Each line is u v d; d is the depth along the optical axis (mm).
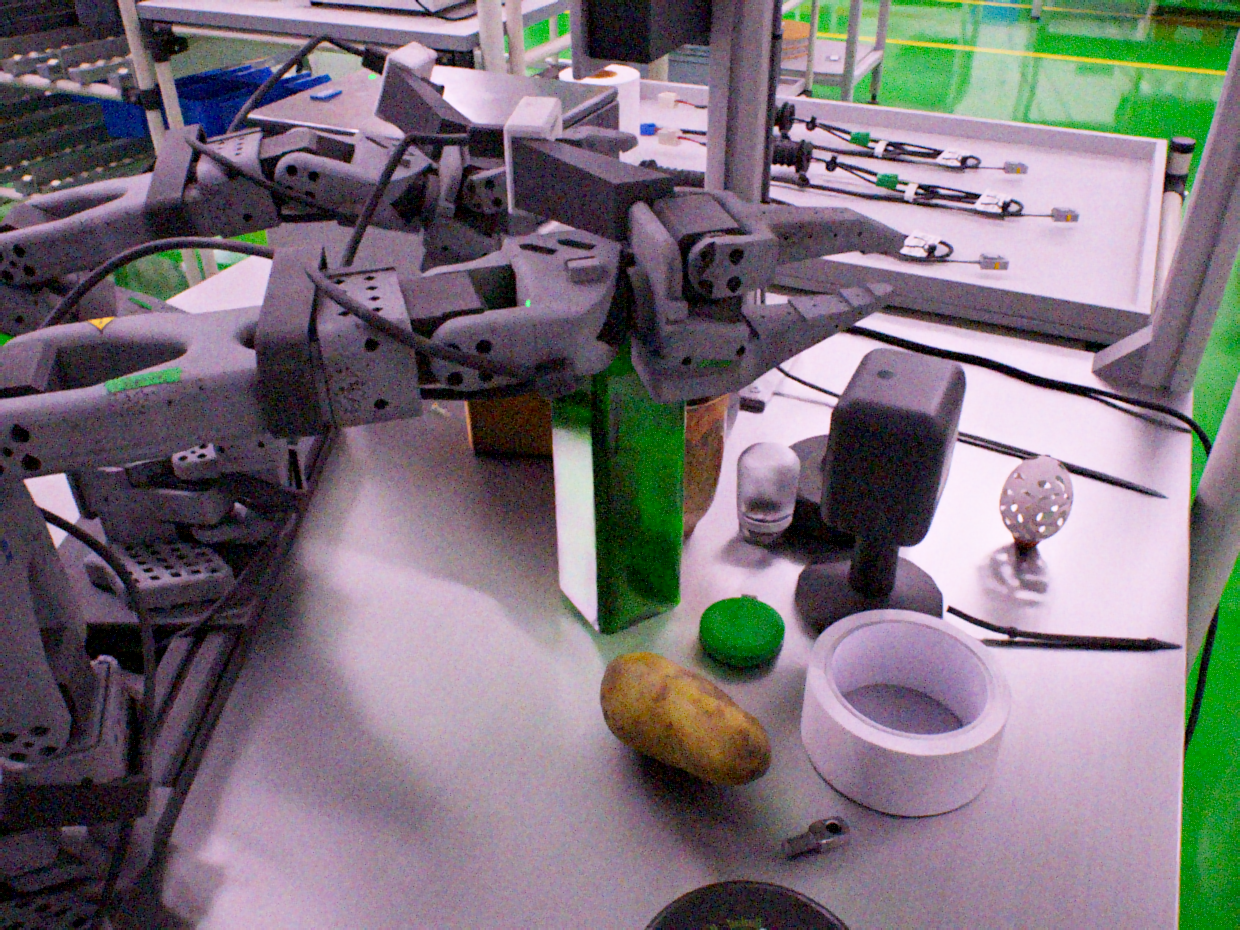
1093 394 847
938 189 1252
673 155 1362
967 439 794
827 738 516
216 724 563
